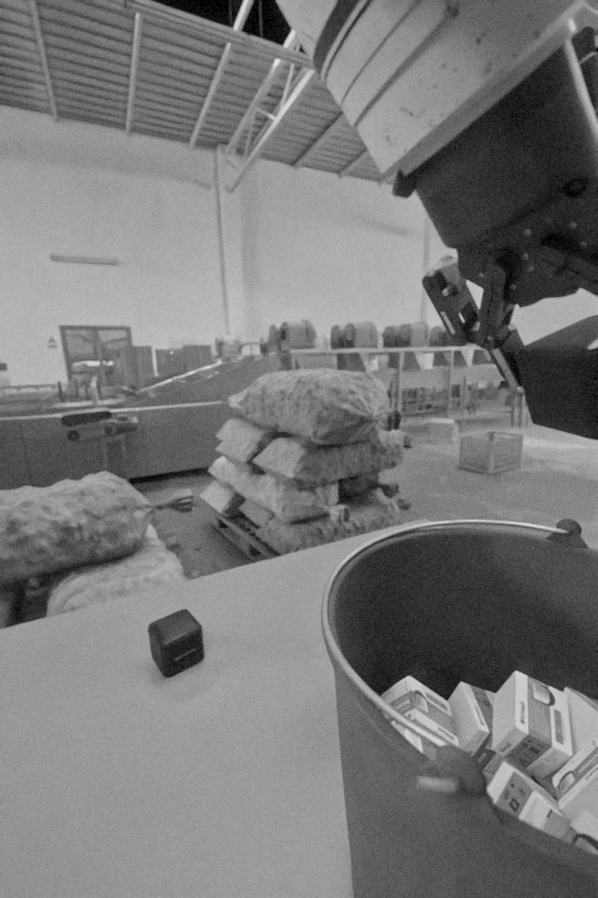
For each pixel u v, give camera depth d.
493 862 0.164
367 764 0.222
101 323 8.418
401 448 2.323
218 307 9.431
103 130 7.769
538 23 0.136
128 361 4.970
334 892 0.328
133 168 8.115
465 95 0.147
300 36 0.170
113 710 0.506
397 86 0.155
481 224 0.182
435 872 0.189
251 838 0.366
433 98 0.152
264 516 2.452
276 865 0.346
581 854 0.140
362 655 0.371
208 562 2.488
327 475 2.072
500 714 0.342
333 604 0.289
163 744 0.459
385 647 0.399
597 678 0.357
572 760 0.292
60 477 3.751
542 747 0.304
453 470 4.295
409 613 0.408
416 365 5.826
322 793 0.403
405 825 0.199
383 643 0.396
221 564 2.459
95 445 3.830
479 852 0.167
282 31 5.635
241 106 7.347
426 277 0.257
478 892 0.173
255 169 9.175
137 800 0.401
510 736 0.315
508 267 0.212
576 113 0.157
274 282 9.917
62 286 7.983
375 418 1.880
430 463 4.598
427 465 4.519
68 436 3.516
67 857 0.356
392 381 5.530
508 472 4.165
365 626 0.371
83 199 7.849
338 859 0.349
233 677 0.553
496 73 0.142
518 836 0.146
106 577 1.272
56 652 0.612
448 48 0.141
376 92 0.160
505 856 0.160
